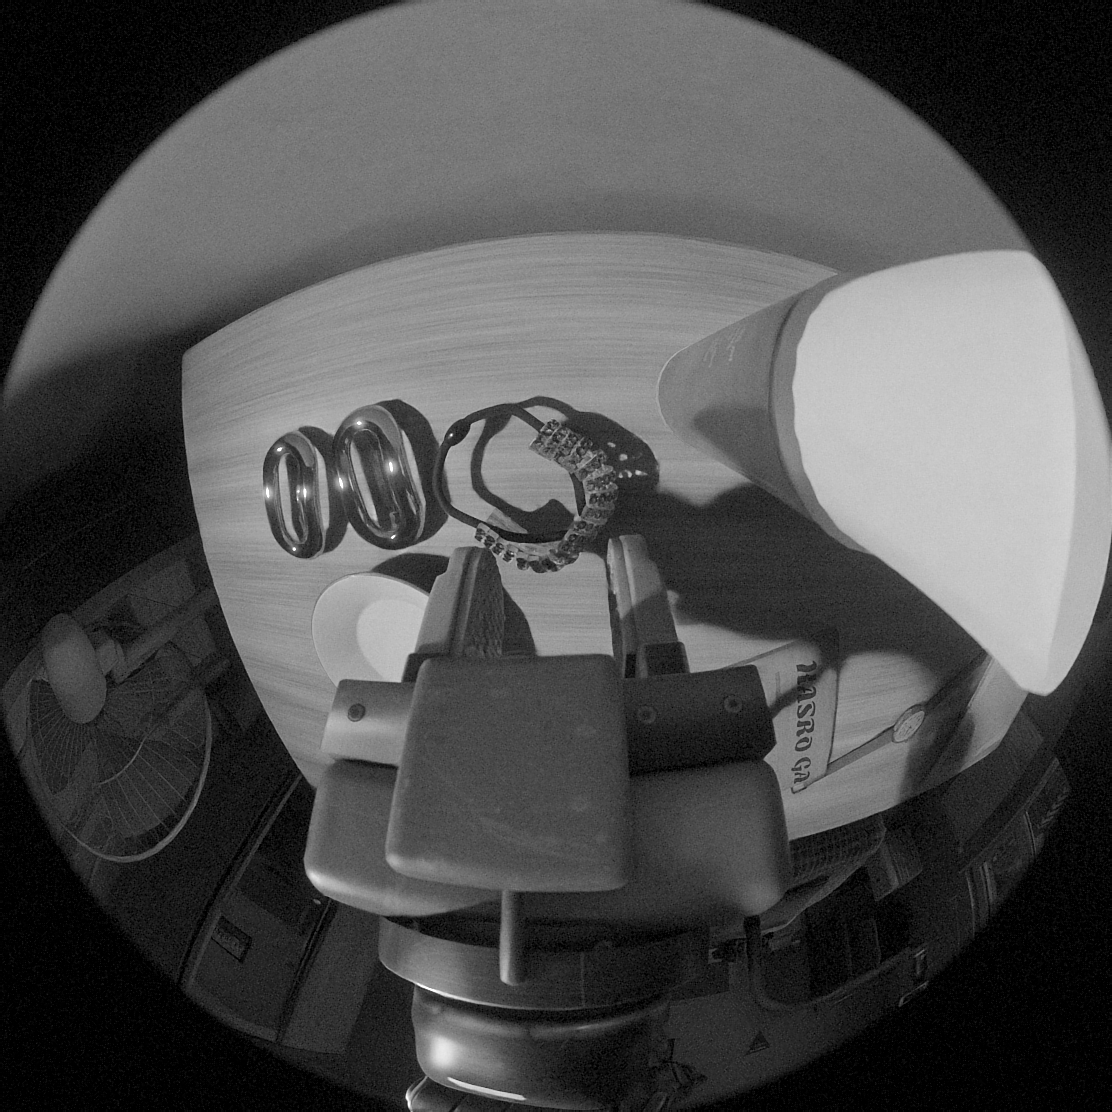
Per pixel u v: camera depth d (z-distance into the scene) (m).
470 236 0.173
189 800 0.929
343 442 0.169
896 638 0.189
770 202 0.104
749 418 0.060
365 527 0.183
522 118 0.067
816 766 0.228
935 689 0.200
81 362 0.082
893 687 0.203
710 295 0.141
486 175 0.106
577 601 0.202
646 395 0.162
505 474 0.182
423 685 0.058
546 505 0.185
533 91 0.051
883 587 0.178
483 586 0.123
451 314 0.156
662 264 0.138
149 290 0.082
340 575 0.214
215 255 0.095
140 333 0.121
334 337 0.163
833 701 0.206
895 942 0.732
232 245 0.096
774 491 0.068
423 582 0.208
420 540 0.199
